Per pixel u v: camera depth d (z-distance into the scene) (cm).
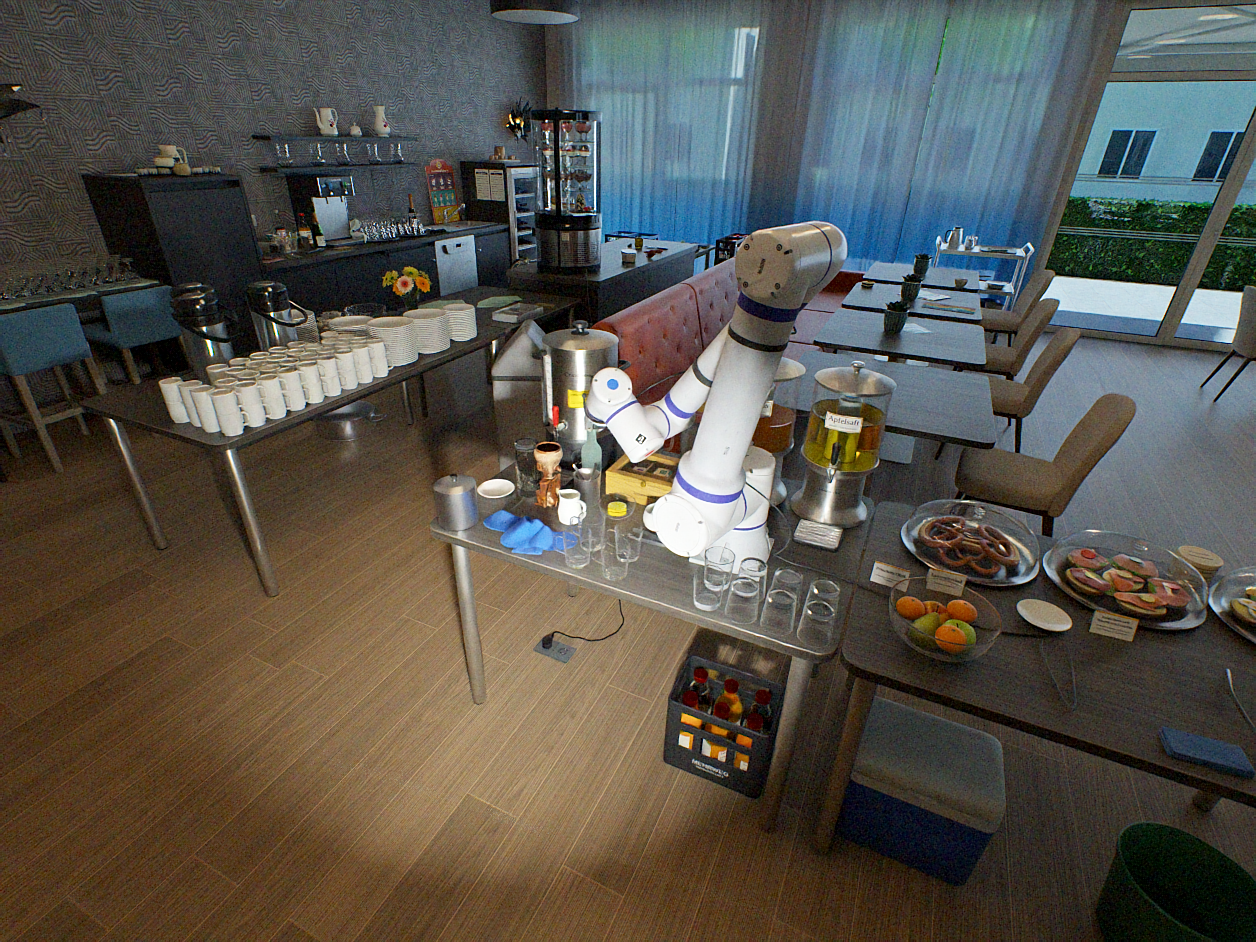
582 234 436.6
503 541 174.5
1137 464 396.9
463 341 344.5
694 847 176.6
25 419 373.1
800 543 177.0
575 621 257.9
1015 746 208.5
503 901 163.1
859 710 147.1
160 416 247.0
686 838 178.8
